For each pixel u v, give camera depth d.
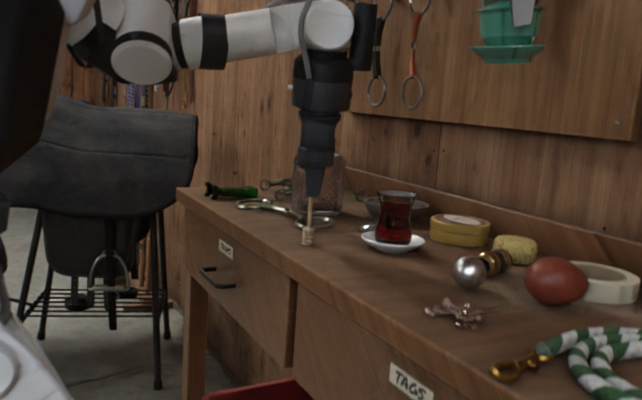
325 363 0.800
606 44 0.887
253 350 2.197
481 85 1.115
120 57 0.787
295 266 0.856
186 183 2.094
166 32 0.816
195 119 2.261
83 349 2.528
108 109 2.213
